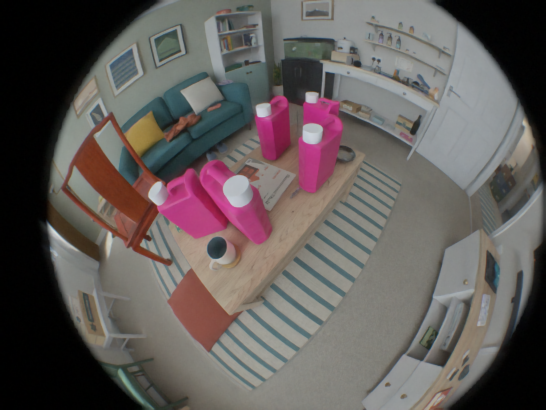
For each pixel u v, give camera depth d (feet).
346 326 2.382
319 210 1.984
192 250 1.714
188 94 3.414
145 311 2.177
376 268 2.943
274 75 6.076
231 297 1.455
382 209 3.654
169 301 2.271
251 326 2.407
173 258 3.036
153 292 2.514
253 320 2.474
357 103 5.742
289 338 2.299
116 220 1.893
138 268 2.772
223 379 1.651
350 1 1.473
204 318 2.008
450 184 4.188
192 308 2.062
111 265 2.595
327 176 2.136
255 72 5.104
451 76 1.693
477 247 1.463
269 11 3.014
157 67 2.186
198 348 1.997
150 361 1.310
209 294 2.270
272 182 2.196
